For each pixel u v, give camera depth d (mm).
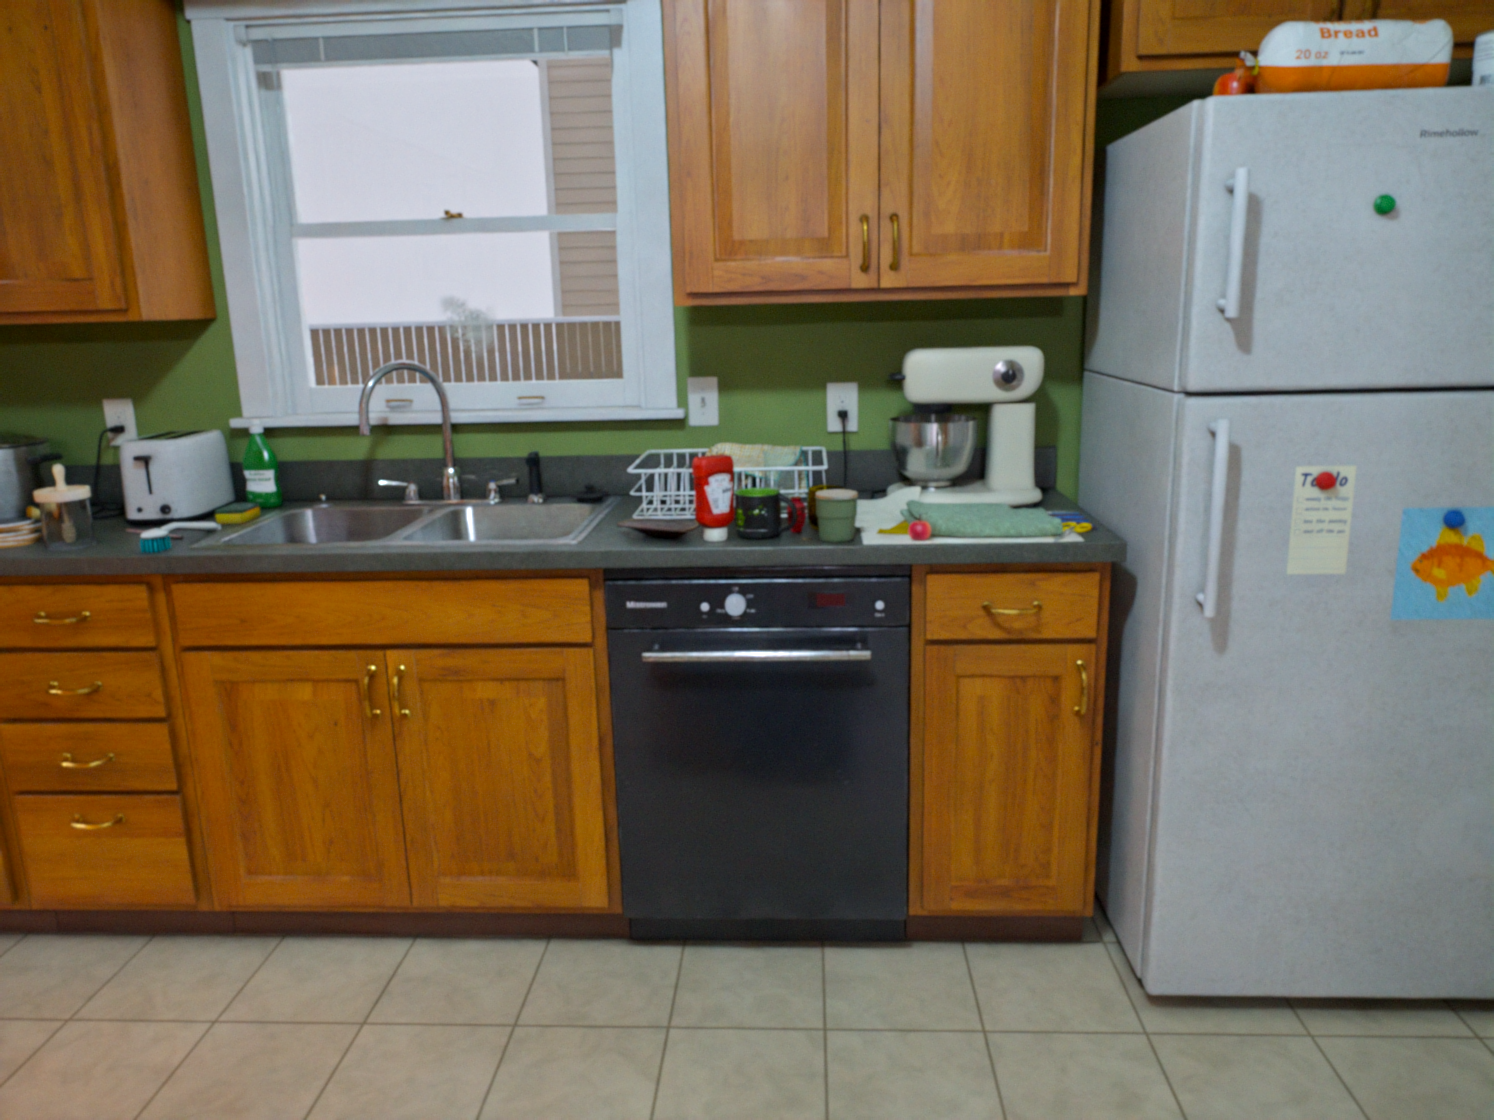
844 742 2205
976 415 2652
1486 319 1800
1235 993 2111
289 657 2238
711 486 2138
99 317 2400
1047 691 2170
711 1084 1976
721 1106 1921
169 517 2488
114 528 2472
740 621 2153
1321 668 1952
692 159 2236
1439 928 2055
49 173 2315
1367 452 1860
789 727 2204
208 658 2249
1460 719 1960
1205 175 1775
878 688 2174
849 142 2213
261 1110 1942
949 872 2268
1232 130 1755
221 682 2268
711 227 2266
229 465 2694
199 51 2540
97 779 2328
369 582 2191
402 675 2234
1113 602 2326
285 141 2697
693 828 2267
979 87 2176
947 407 2442
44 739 2313
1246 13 2125
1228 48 2134
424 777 2284
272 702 2265
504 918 2452
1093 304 2456
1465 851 2017
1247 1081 1947
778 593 2136
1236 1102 1897
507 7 2498
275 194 2717
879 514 2386
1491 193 1756
